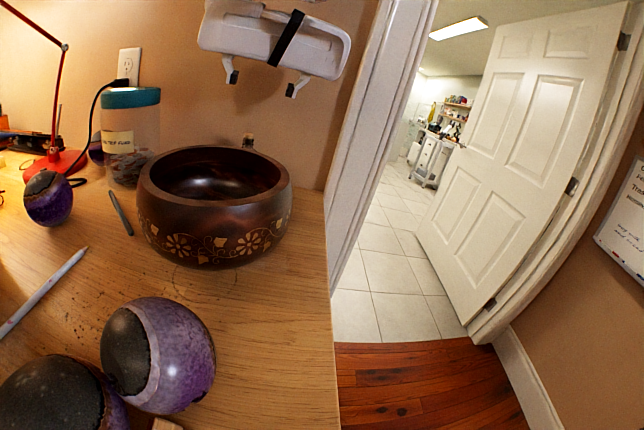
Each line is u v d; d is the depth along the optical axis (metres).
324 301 0.229
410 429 0.603
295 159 0.431
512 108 1.018
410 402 0.716
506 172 1.057
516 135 0.985
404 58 0.324
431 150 3.936
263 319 0.190
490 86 1.212
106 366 0.063
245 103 0.366
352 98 0.357
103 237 0.189
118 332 0.072
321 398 0.139
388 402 0.710
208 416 0.101
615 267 0.439
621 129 0.363
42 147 0.264
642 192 0.337
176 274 0.197
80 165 0.272
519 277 0.880
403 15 0.280
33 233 0.128
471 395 0.744
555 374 0.562
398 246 1.785
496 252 1.049
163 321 0.091
